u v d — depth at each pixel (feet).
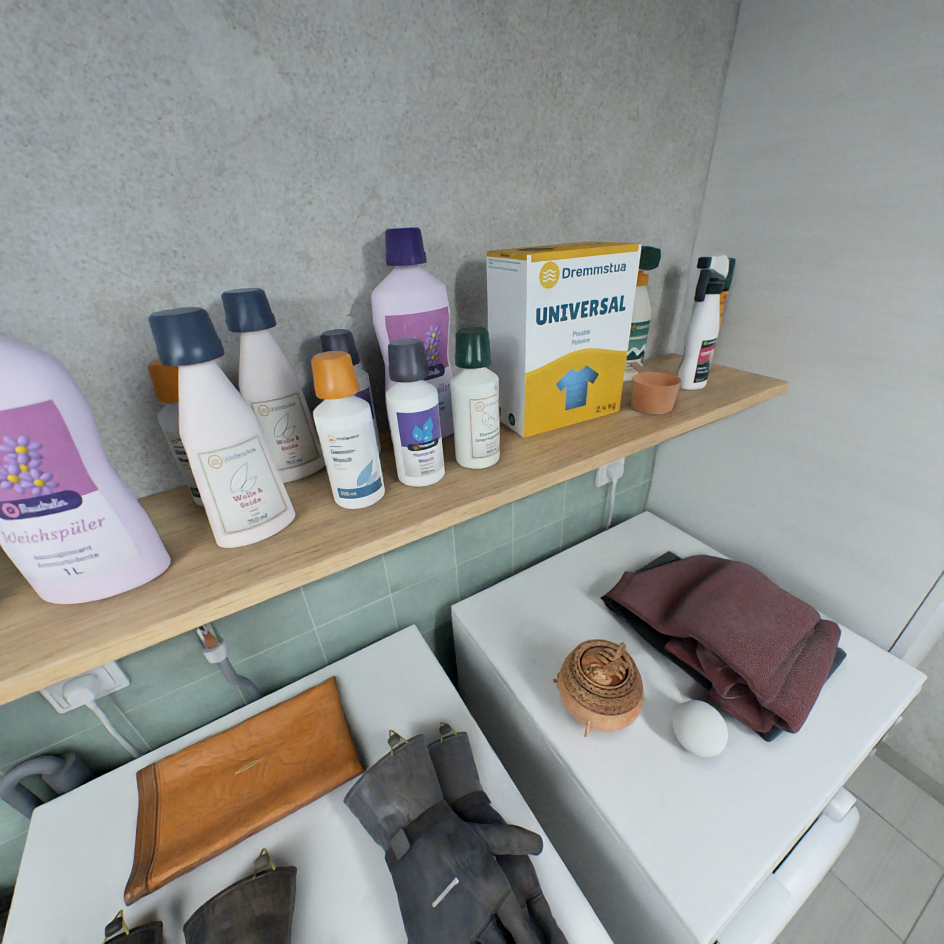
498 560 3.295
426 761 1.846
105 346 1.622
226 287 1.738
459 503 1.713
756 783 1.988
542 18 1.920
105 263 1.528
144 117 1.430
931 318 2.128
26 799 2.055
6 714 1.952
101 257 1.516
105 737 2.246
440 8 1.716
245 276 1.755
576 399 2.227
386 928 1.636
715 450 3.325
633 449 2.116
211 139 1.535
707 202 2.845
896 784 5.193
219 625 2.315
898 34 1.948
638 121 2.380
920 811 4.955
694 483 3.574
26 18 1.232
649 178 2.577
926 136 1.968
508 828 1.678
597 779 2.032
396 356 1.582
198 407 1.306
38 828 1.962
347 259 1.922
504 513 3.108
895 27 1.949
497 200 2.159
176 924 1.670
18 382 1.046
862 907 4.308
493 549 3.211
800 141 2.351
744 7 2.382
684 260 3.019
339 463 1.600
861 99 2.107
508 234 2.265
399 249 1.755
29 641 1.223
